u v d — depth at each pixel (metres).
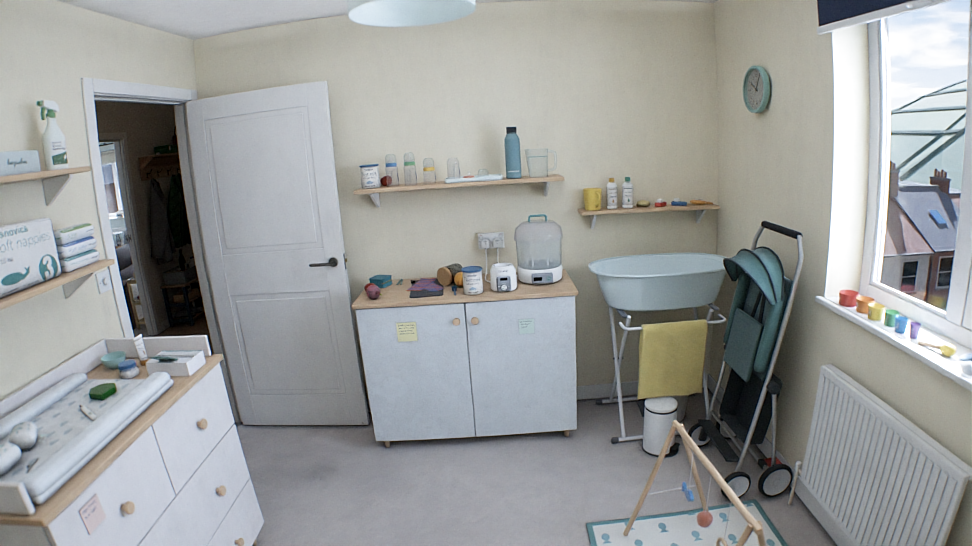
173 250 5.002
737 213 2.740
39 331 1.519
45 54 1.532
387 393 2.707
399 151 2.859
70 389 1.497
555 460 2.651
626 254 3.050
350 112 2.794
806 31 1.870
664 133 2.880
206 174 2.698
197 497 1.602
